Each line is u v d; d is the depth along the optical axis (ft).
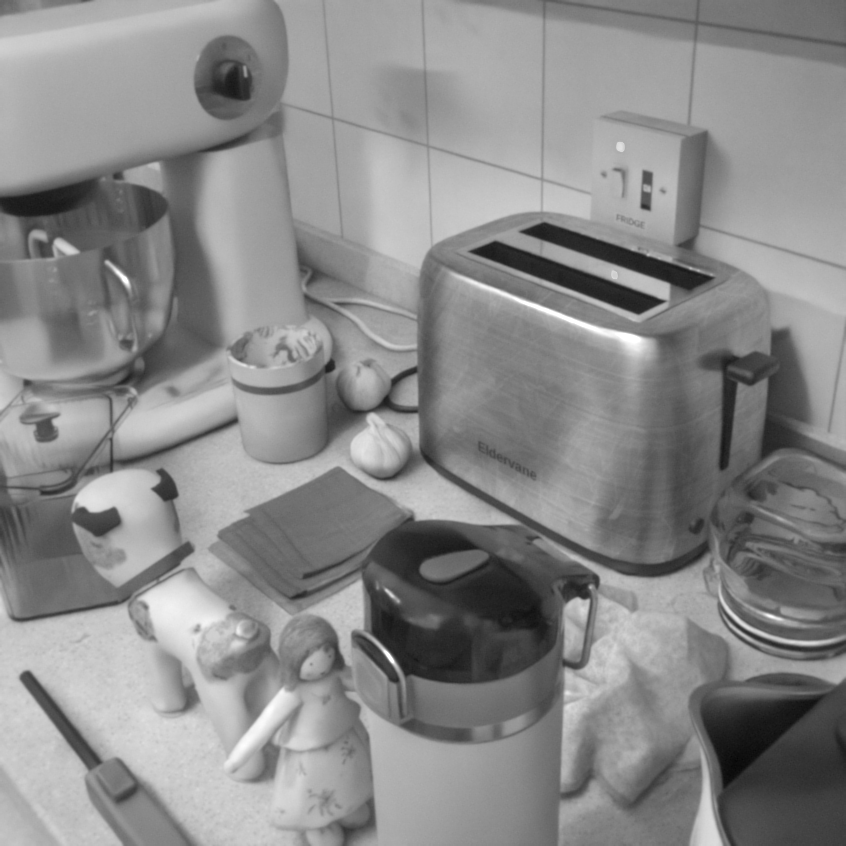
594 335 2.457
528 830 1.486
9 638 2.577
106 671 2.470
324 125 4.075
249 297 3.517
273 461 3.166
